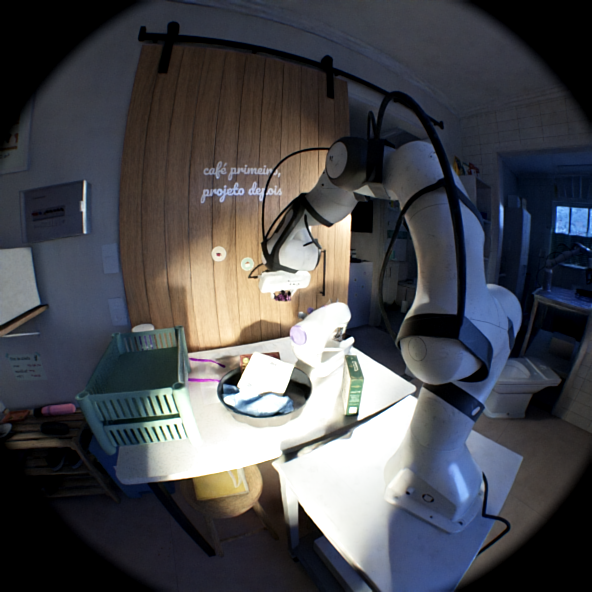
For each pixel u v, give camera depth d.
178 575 0.440
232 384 0.714
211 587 0.424
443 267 0.248
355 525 0.264
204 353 0.932
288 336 1.161
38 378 0.644
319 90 0.924
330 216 0.552
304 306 1.164
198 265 0.898
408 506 0.279
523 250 2.181
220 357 0.910
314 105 0.938
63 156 0.552
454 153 1.616
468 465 0.268
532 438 0.961
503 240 2.326
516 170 2.474
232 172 0.869
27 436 0.478
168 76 0.616
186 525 0.462
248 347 1.009
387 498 0.306
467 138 1.584
